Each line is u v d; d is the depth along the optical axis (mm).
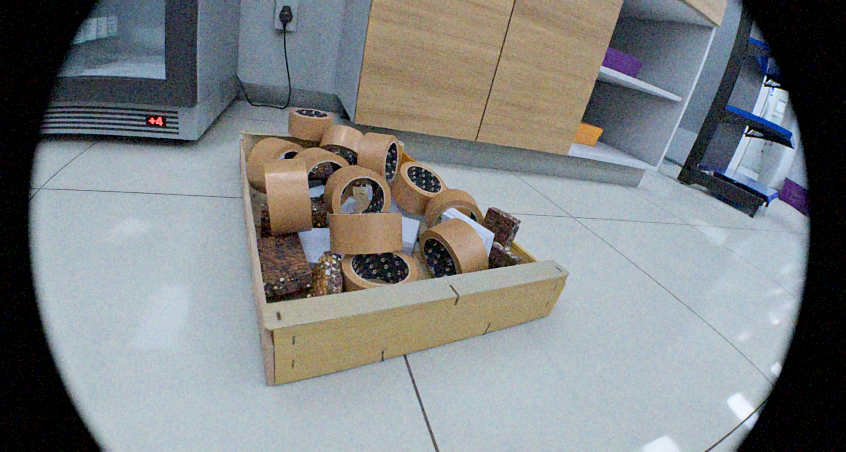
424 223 682
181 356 317
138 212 509
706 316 602
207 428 264
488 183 1024
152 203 541
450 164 1117
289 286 385
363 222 417
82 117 640
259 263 383
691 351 497
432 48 858
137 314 344
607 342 481
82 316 317
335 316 309
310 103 1388
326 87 1383
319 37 1282
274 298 414
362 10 863
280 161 428
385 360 376
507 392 370
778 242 1294
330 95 1396
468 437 314
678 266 786
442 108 946
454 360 397
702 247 957
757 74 1816
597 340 481
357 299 335
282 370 310
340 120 1332
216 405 285
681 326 555
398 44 829
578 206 1019
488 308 418
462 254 451
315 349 316
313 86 1366
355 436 292
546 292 466
